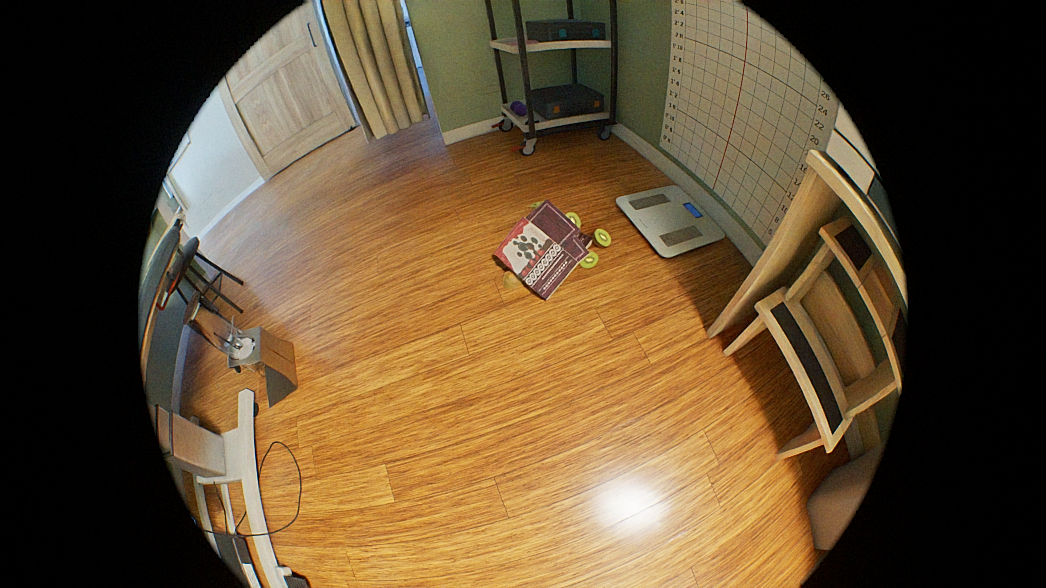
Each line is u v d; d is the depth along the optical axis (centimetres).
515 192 106.3
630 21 69.1
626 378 68.0
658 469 56.4
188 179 114.7
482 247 93.5
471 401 69.3
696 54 55.4
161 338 70.0
